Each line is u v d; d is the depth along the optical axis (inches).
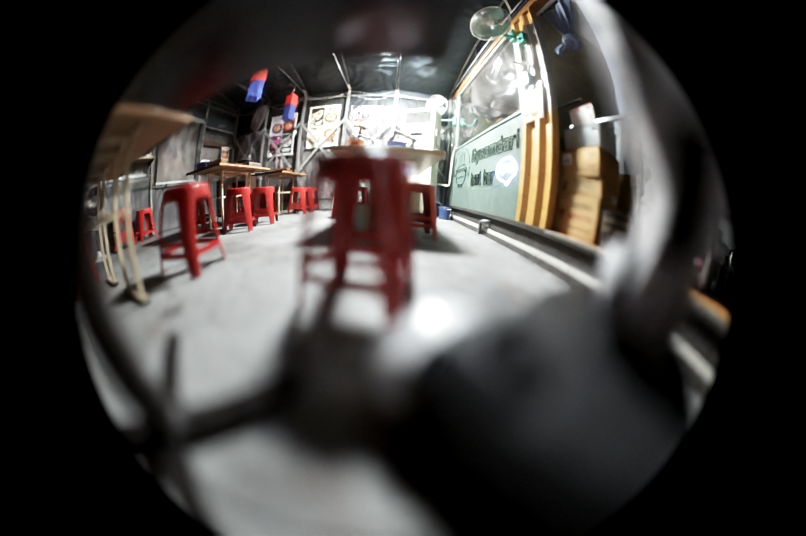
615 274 7.47
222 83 10.16
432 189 62.85
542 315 12.70
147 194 47.70
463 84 99.28
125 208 8.26
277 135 128.72
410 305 26.67
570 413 4.30
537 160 47.42
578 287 18.20
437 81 107.71
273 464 6.09
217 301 20.64
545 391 5.61
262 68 10.85
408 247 31.19
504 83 83.58
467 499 5.38
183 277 24.32
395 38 9.97
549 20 17.74
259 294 24.65
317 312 22.92
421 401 8.09
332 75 99.02
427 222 76.97
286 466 6.31
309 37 8.33
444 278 36.38
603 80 35.50
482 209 91.19
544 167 46.10
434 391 7.19
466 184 111.89
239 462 5.10
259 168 78.04
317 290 28.16
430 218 64.28
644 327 5.42
